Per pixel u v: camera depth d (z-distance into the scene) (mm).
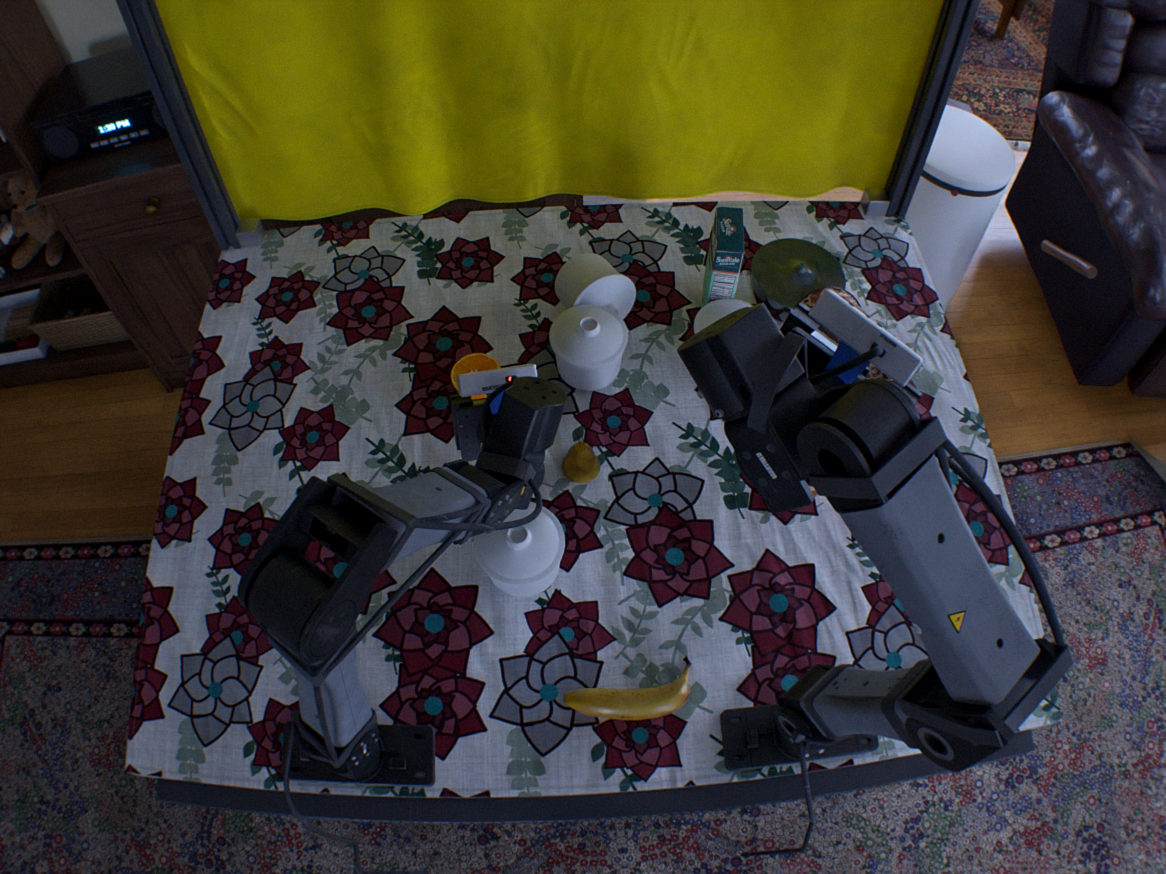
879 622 948
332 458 1084
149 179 1410
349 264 1279
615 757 869
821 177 1319
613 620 960
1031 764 1469
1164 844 1341
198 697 897
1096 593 1676
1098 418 1954
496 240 1299
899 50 1103
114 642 1642
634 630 953
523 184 1316
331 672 626
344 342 1192
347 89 1128
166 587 976
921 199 1706
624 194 1341
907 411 465
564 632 952
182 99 1035
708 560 1000
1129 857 1333
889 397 467
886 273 1259
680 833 1446
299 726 738
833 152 1275
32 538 1786
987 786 1453
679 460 1077
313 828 753
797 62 1116
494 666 930
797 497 545
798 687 780
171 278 1673
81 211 1438
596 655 936
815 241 1296
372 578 604
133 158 1404
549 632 952
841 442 453
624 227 1312
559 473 1069
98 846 1374
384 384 1149
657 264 1267
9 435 1962
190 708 888
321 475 1070
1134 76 1723
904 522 455
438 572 995
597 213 1331
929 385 1139
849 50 1087
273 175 1250
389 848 1426
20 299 2092
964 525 473
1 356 1948
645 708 866
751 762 852
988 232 2335
